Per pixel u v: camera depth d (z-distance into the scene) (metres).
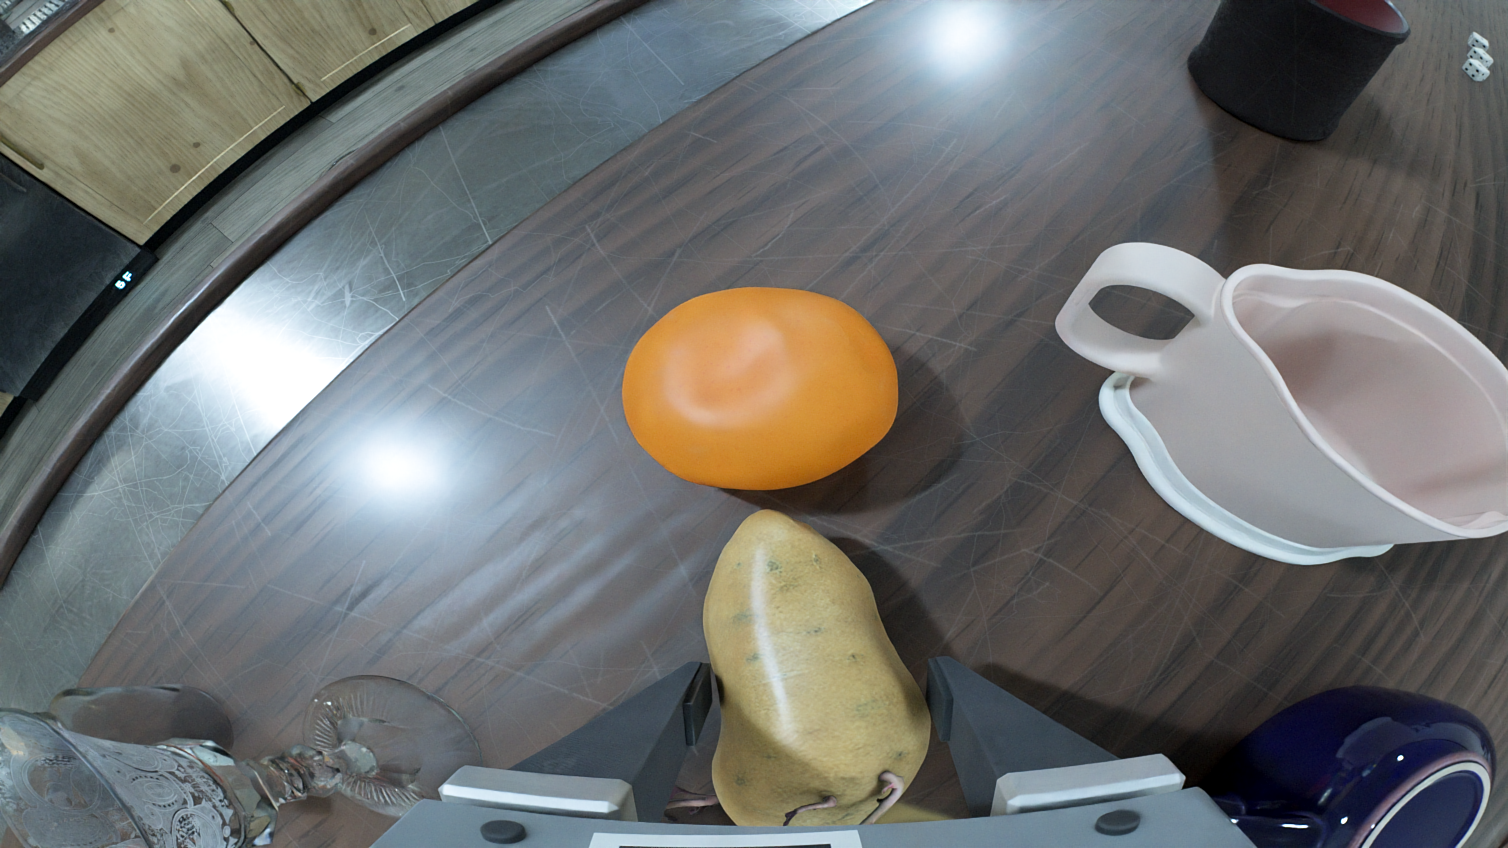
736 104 0.287
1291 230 0.254
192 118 1.346
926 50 0.292
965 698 0.158
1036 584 0.223
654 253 0.267
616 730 0.144
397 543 0.241
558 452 0.247
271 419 0.290
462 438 0.251
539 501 0.242
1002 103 0.280
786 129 0.281
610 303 0.262
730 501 0.238
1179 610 0.216
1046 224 0.260
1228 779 0.182
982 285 0.254
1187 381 0.184
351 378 0.262
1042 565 0.225
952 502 0.233
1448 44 0.297
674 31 0.342
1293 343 0.187
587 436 0.248
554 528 0.239
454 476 0.247
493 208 0.312
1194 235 0.255
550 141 0.322
